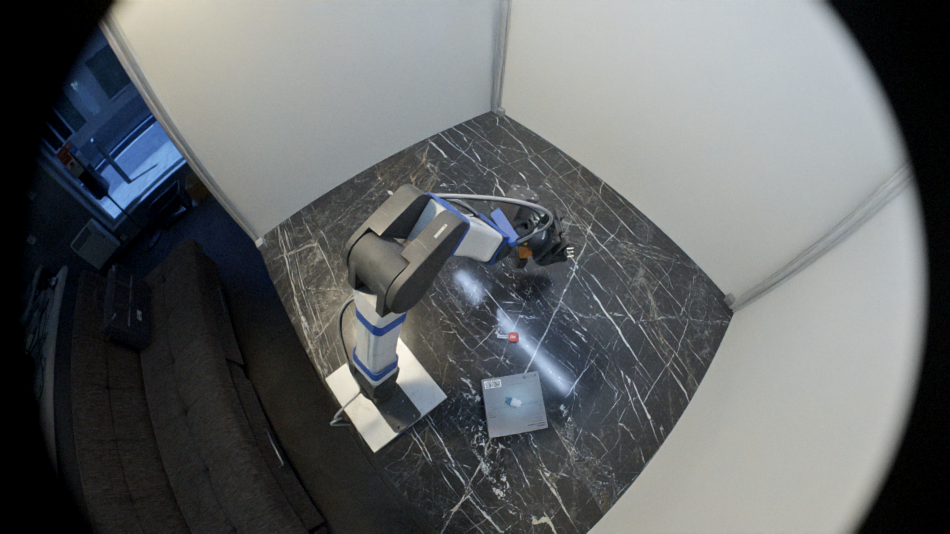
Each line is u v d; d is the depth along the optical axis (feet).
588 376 2.074
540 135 3.329
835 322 0.819
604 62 2.041
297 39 1.454
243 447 2.628
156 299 3.332
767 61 0.927
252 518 2.160
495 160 3.082
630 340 2.203
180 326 3.165
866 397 0.404
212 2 0.780
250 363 4.321
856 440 0.356
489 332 2.217
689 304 2.362
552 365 2.111
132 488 1.504
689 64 1.459
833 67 0.530
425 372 2.013
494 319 2.265
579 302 2.346
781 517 0.473
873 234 0.664
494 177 2.955
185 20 0.735
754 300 2.031
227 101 1.424
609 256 2.562
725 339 2.144
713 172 1.888
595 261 2.531
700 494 1.028
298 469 3.612
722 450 1.158
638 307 2.338
